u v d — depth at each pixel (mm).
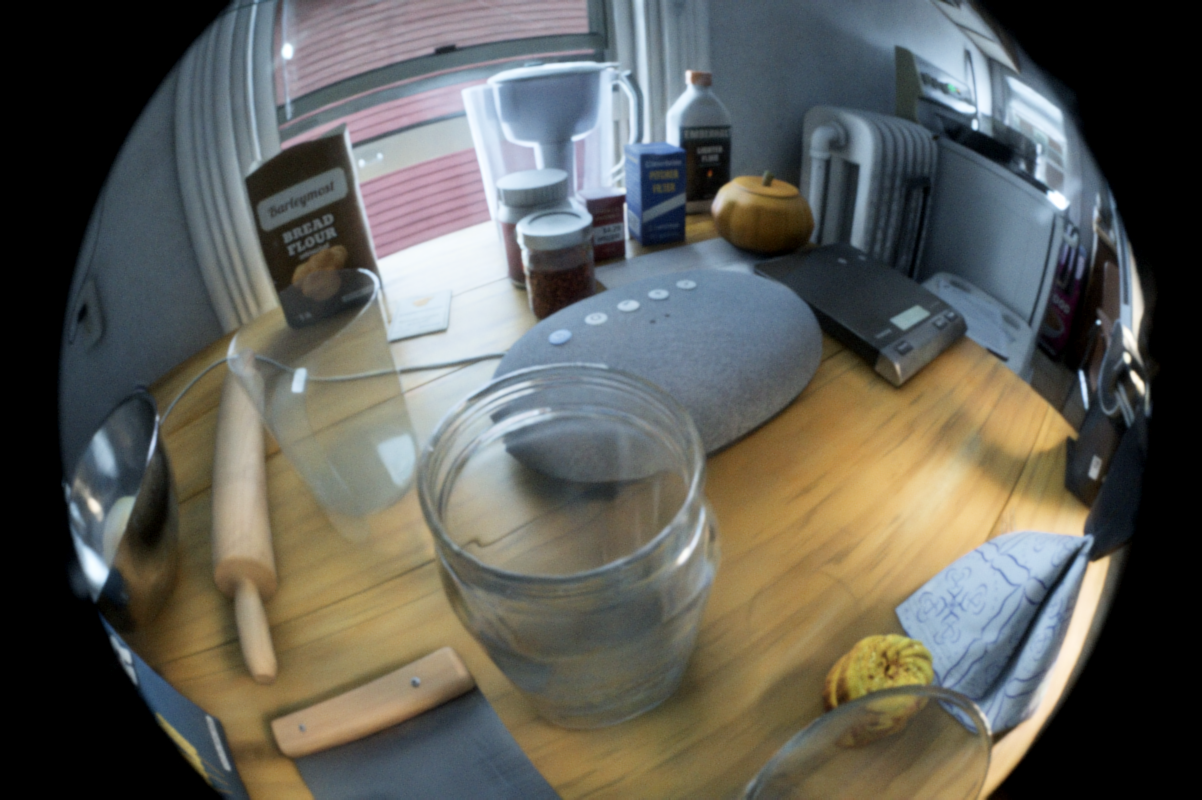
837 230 1067
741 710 216
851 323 432
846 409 383
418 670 224
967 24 902
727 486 335
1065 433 327
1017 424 349
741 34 798
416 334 497
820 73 962
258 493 297
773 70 897
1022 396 378
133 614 160
